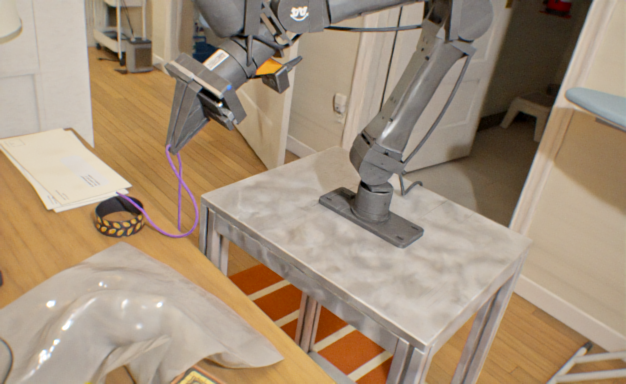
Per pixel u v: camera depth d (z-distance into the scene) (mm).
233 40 716
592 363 1782
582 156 1767
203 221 947
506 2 2713
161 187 2382
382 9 742
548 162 1840
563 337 1877
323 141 2701
